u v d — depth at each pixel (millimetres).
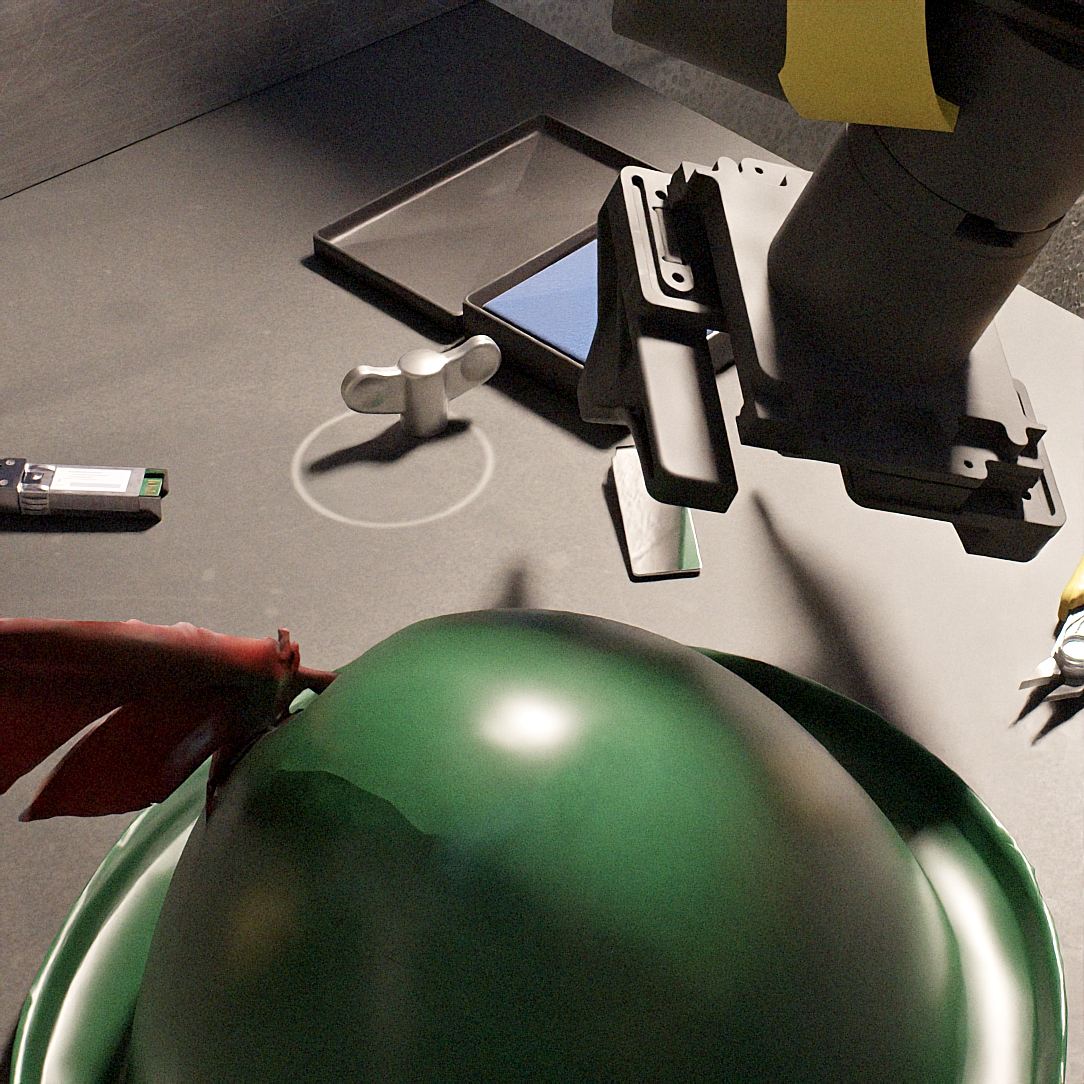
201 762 524
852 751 663
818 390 622
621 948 479
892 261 612
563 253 845
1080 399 801
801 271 631
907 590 724
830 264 622
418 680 498
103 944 606
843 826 550
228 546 736
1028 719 681
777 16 569
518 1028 472
